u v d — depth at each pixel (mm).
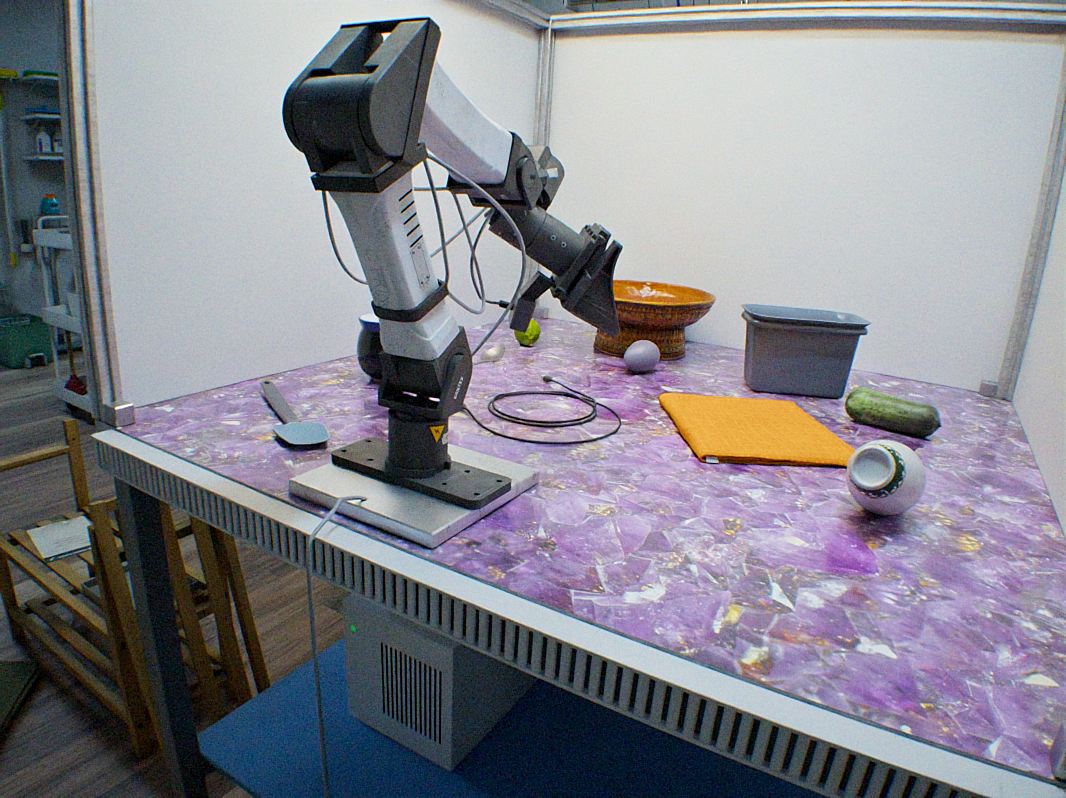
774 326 1138
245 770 1049
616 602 548
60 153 3962
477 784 1064
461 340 695
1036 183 1170
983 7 1120
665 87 1486
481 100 1446
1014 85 1149
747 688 458
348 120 502
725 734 450
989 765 388
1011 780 376
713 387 1210
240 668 1384
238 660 1381
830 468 860
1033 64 1124
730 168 1458
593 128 1596
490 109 1480
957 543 673
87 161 775
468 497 660
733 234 1489
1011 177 1190
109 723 1396
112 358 852
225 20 908
